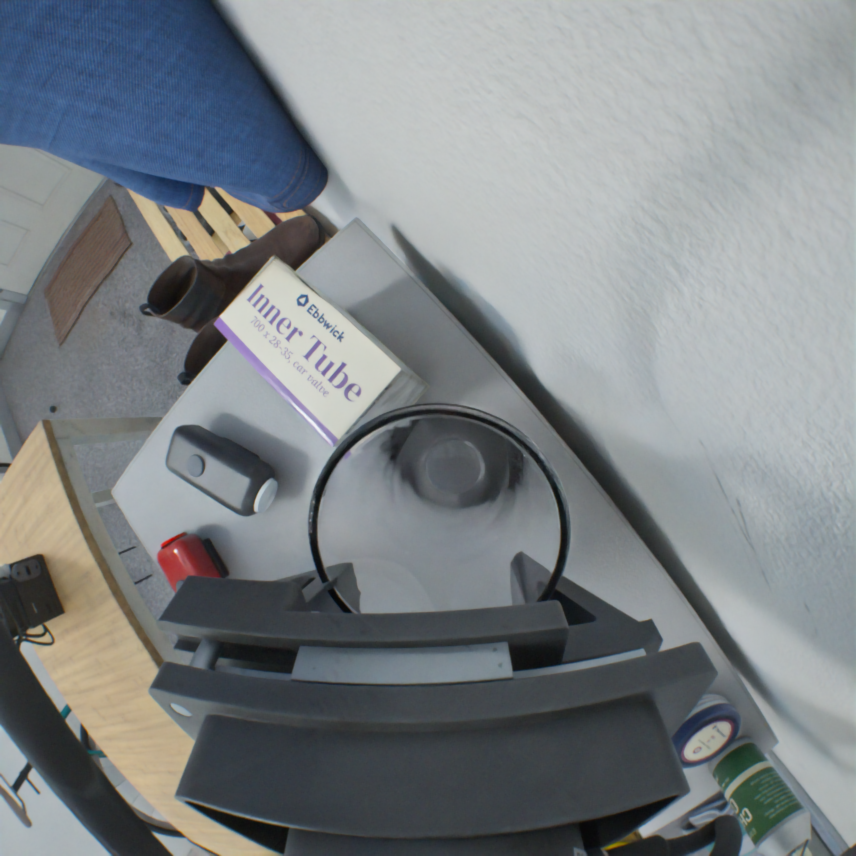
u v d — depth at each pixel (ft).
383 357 0.453
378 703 0.173
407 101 0.308
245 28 0.391
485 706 0.168
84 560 1.211
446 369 0.771
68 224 4.147
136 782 1.274
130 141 0.435
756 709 0.705
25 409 4.363
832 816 0.561
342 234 0.785
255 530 0.818
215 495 0.702
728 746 0.632
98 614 1.215
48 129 0.316
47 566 1.248
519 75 0.178
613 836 0.164
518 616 0.224
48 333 4.268
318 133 0.667
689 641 0.730
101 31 0.233
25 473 1.247
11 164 2.530
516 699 0.169
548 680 0.177
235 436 0.817
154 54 0.329
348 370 0.457
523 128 0.224
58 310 4.213
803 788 1.086
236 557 0.825
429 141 0.353
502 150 0.268
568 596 0.333
